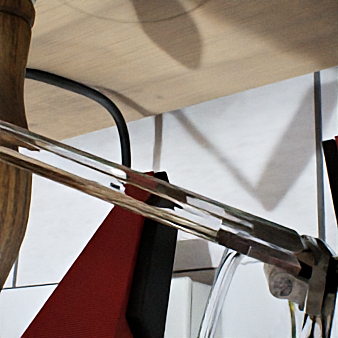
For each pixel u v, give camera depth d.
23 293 0.513
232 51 0.368
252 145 0.423
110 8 0.333
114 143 0.497
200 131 0.451
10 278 0.527
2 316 0.520
